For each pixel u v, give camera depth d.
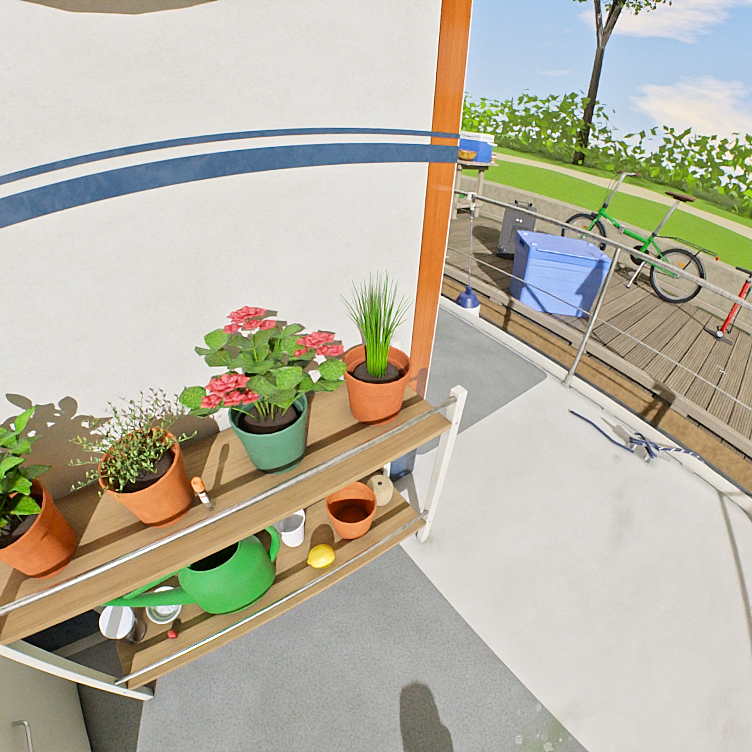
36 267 0.351
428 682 0.746
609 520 1.122
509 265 3.061
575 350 2.024
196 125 0.387
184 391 0.488
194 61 0.338
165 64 0.321
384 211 0.643
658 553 1.005
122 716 0.590
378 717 0.676
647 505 1.163
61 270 0.374
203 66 0.348
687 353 2.078
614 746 0.581
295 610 0.881
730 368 1.969
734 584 0.875
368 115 0.516
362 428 0.705
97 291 0.419
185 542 0.488
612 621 0.844
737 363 2.030
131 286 0.447
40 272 0.357
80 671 0.450
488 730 0.648
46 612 0.360
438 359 1.853
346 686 0.732
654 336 2.227
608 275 1.353
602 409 1.595
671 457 1.351
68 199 0.338
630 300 2.700
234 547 0.827
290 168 0.498
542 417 1.541
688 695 0.642
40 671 0.513
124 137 0.342
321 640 0.821
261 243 0.539
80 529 0.473
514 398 1.635
